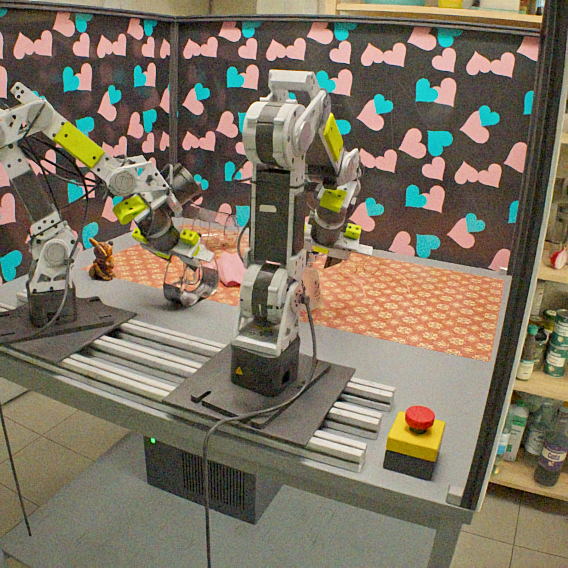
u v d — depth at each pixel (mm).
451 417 870
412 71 1468
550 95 506
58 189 1404
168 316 1173
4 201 1245
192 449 849
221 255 1550
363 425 810
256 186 785
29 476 1925
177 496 1597
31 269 1019
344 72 1544
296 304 823
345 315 1219
